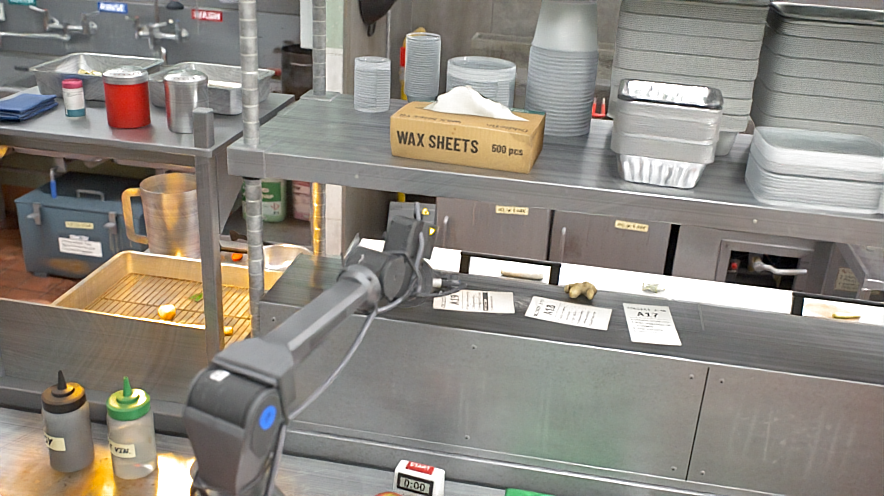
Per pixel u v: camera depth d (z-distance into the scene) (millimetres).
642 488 1383
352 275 1046
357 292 1029
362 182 1308
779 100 1364
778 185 1214
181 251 2066
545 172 1302
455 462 1429
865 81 1331
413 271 1131
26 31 4211
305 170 1317
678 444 1352
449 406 1401
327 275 1492
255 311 1450
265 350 915
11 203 4644
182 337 1498
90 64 1696
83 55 1692
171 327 1495
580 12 1417
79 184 4063
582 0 1451
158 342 1512
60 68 1636
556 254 3115
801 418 1298
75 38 4179
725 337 1365
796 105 1362
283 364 896
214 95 1507
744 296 1997
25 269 4033
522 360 1345
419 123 1301
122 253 1966
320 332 968
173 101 1392
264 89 1612
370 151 1350
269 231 3793
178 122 1403
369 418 1438
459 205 3089
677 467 1368
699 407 1321
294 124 1465
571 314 1408
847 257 2701
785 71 1347
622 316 1412
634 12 1357
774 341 1362
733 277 3075
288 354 909
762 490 1357
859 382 1261
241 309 1885
